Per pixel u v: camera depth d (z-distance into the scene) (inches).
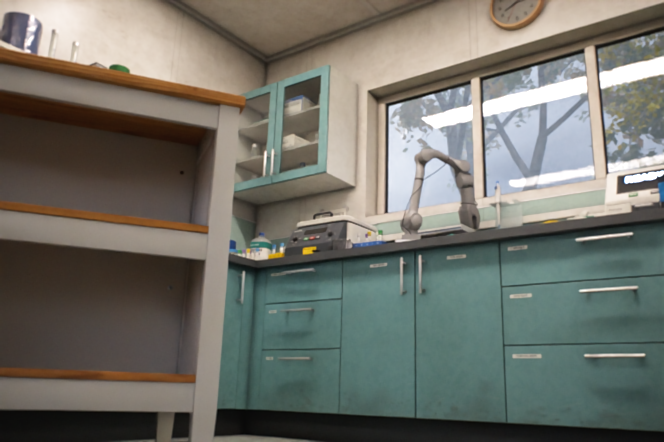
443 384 102.79
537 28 133.62
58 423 96.93
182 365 59.72
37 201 60.30
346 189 153.96
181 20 157.44
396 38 155.95
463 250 106.36
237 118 57.93
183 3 157.26
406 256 112.69
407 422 107.74
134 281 61.95
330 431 116.41
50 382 47.19
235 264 129.63
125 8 143.67
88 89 53.57
